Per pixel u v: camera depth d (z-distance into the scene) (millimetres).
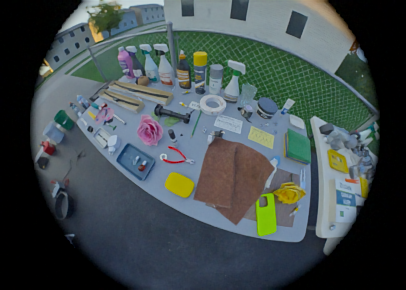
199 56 442
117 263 447
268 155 430
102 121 511
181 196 325
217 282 455
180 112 552
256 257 586
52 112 1614
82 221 594
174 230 758
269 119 539
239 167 383
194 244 691
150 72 640
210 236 740
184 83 623
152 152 427
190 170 394
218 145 450
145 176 350
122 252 537
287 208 299
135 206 844
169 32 853
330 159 382
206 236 740
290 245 596
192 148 445
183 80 608
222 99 578
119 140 438
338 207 222
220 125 511
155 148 438
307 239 586
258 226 268
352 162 365
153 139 431
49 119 1450
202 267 555
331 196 279
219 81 533
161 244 664
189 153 432
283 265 478
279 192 313
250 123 524
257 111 550
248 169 359
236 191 338
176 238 714
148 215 813
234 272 513
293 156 382
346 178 314
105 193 858
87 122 505
